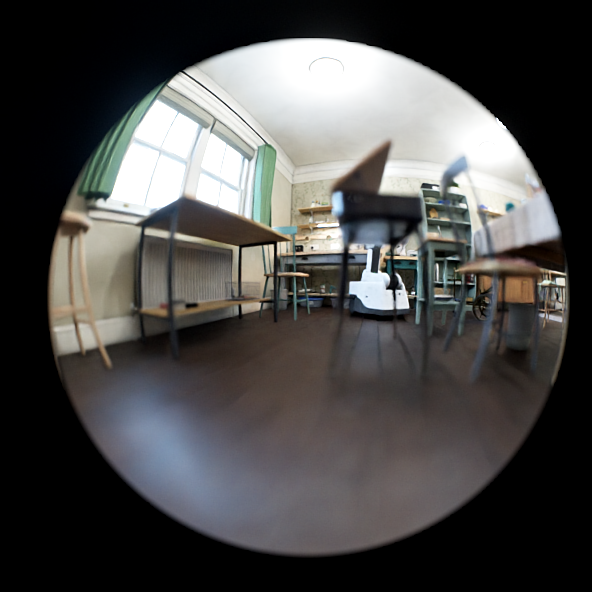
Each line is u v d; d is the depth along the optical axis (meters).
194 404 0.476
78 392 0.252
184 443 0.302
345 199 0.694
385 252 2.807
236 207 2.187
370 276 2.196
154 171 1.011
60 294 0.401
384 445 0.342
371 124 1.878
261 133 2.125
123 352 0.717
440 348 0.962
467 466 0.187
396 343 1.136
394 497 0.184
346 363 0.870
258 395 0.585
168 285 0.767
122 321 0.880
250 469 0.274
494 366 0.587
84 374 0.365
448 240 1.134
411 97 1.133
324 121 1.929
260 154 2.152
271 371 0.781
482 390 0.450
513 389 0.365
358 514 0.162
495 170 1.802
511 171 1.523
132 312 0.927
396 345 1.097
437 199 2.605
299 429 0.425
